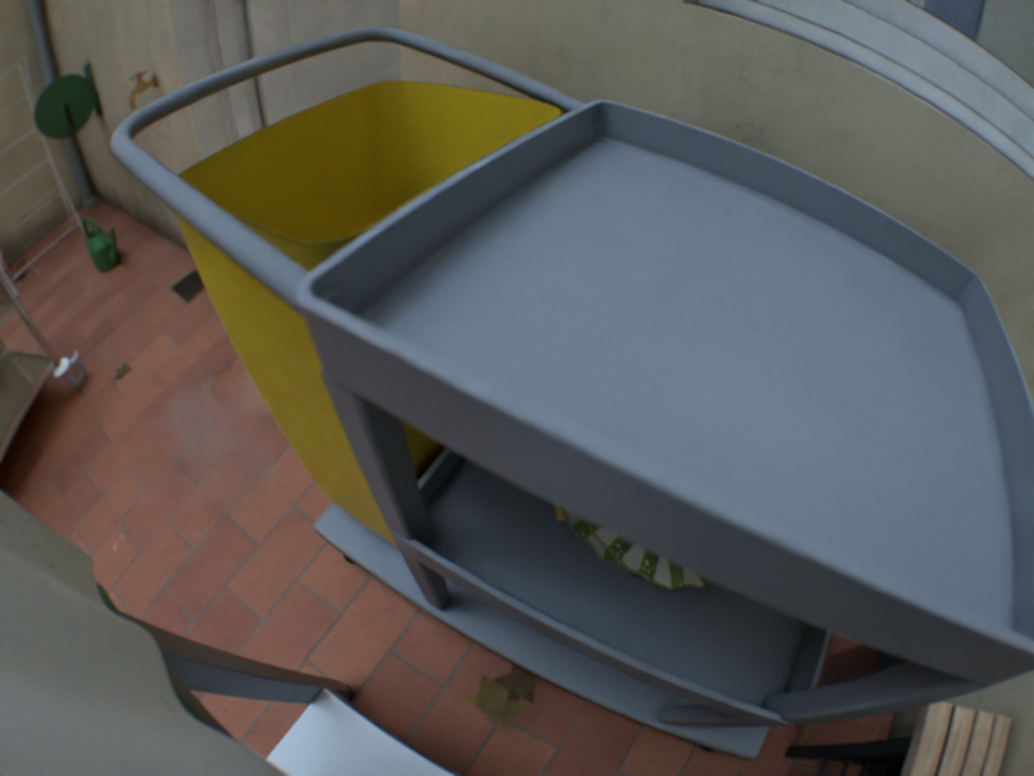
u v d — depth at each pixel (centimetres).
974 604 16.2
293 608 90.0
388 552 86.2
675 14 42.1
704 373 28.0
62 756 5.1
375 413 30.4
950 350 32.1
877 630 15.5
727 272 35.5
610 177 45.2
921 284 39.3
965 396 28.1
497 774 69.6
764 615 46.8
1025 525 17.2
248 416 123.2
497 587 49.7
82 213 217.0
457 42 58.9
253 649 81.8
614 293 32.5
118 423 116.4
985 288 32.0
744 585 18.8
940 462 23.6
